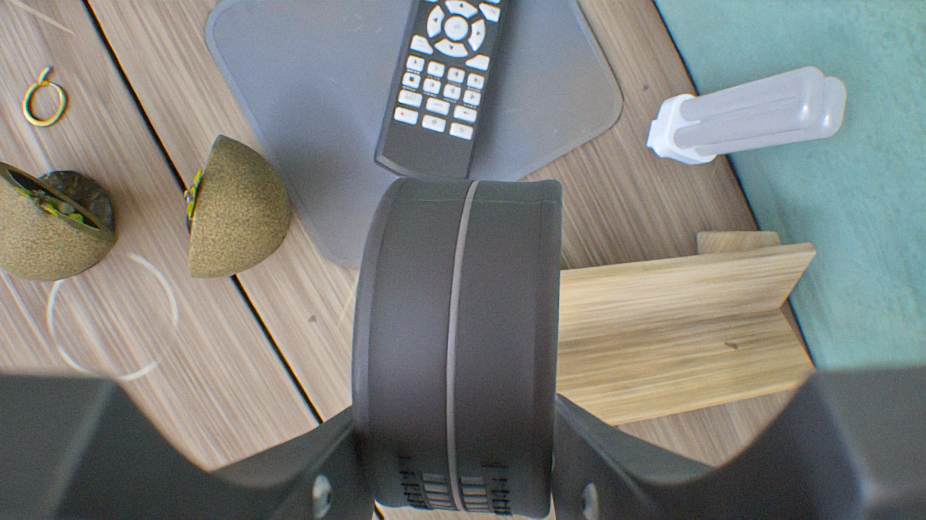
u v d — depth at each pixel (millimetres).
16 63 337
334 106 377
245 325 374
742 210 444
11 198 272
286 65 370
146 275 360
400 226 125
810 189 389
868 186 344
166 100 358
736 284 362
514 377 113
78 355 353
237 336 373
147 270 360
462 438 116
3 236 276
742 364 364
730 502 57
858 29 298
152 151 358
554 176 412
